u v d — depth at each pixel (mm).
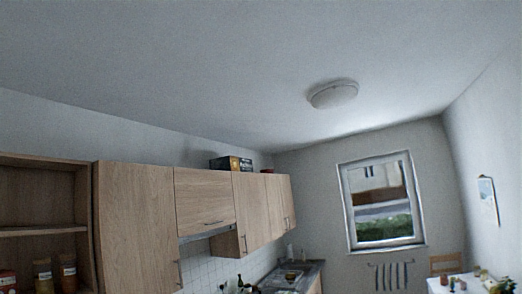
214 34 731
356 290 2342
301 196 2977
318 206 2825
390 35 786
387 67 1054
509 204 995
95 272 742
